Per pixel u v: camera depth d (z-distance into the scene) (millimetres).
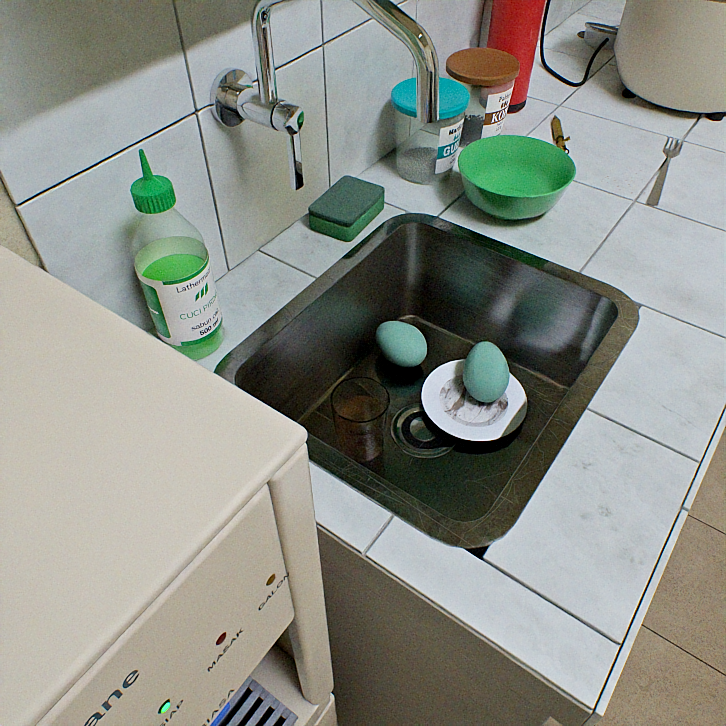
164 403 332
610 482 577
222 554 302
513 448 793
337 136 837
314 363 799
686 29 931
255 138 712
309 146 797
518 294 816
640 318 721
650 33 972
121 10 520
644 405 637
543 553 531
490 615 497
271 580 365
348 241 815
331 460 590
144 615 270
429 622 534
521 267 789
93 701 264
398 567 523
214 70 624
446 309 909
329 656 557
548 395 851
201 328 648
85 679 254
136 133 582
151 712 314
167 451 311
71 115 524
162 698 317
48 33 481
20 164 507
